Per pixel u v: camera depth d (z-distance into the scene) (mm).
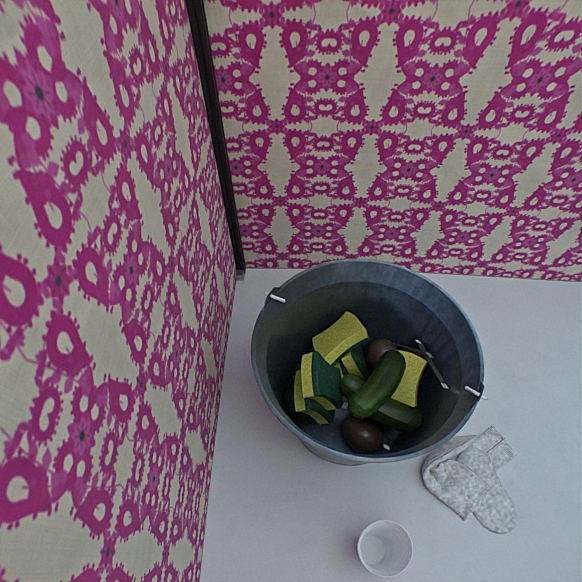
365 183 664
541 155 576
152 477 392
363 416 519
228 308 797
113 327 301
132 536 338
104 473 288
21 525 191
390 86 506
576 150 563
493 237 748
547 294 826
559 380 719
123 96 285
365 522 617
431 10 424
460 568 571
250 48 473
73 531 242
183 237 474
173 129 407
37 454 207
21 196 184
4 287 178
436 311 567
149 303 376
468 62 469
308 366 559
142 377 364
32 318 201
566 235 720
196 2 416
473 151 584
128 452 334
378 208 713
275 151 618
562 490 617
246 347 792
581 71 470
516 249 771
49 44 197
